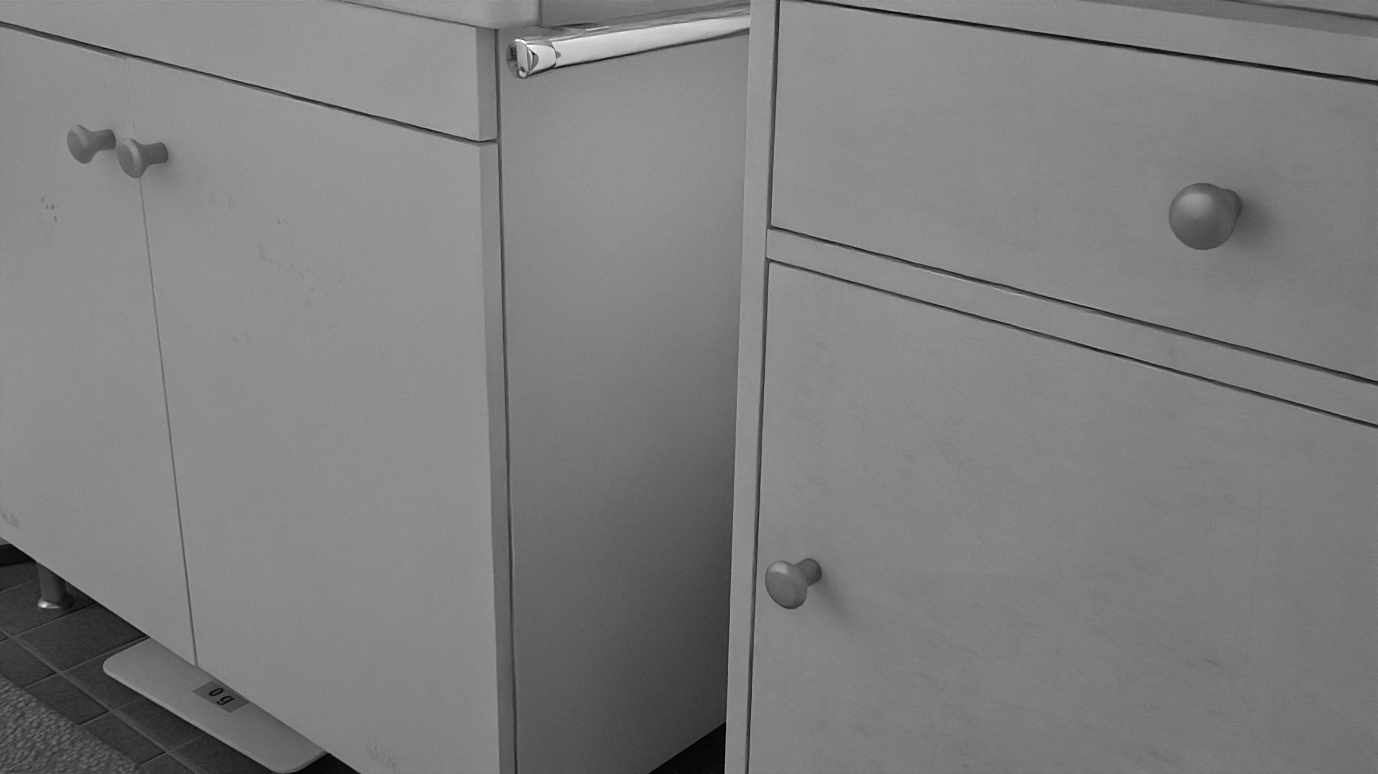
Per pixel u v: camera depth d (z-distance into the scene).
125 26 1.216
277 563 1.292
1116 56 0.739
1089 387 0.798
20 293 1.471
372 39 1.020
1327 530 0.735
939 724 0.930
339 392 1.161
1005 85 0.782
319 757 1.469
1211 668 0.797
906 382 0.875
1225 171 0.720
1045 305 0.802
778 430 0.950
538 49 0.907
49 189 1.375
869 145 0.847
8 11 1.334
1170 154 0.735
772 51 0.872
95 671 1.633
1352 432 0.714
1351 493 0.722
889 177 0.844
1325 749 0.767
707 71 1.126
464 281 1.027
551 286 1.062
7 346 1.522
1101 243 0.771
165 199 1.249
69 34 1.277
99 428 1.440
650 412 1.181
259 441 1.257
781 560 0.944
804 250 0.896
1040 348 0.811
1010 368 0.827
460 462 1.085
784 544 0.973
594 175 1.065
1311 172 0.694
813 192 0.881
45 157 1.363
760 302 0.929
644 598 1.239
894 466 0.897
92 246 1.351
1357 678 0.746
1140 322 0.773
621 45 0.959
